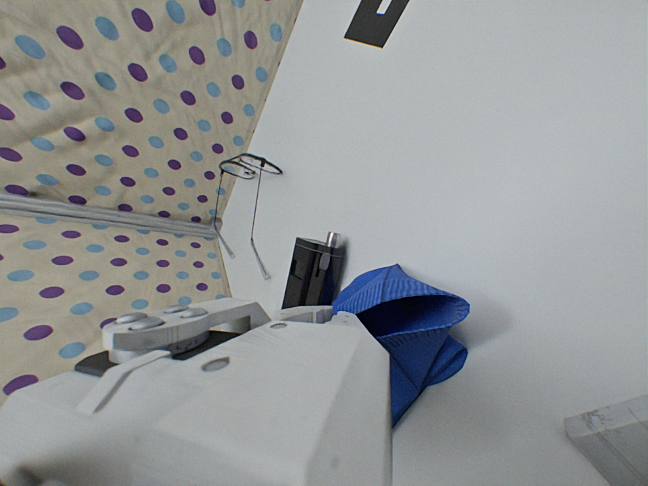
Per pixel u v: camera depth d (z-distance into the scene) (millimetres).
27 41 192
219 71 264
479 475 101
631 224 76
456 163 118
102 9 198
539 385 89
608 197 80
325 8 220
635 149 77
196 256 363
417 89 139
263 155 299
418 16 143
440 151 125
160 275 305
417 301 121
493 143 107
